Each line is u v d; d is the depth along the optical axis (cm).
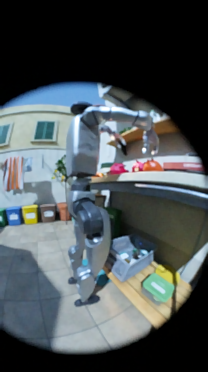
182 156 31.3
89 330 31.6
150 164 26.3
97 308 49.0
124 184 42.7
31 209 204.2
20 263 90.5
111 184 52.1
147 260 56.8
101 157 134.4
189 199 14.9
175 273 40.7
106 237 34.9
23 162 169.8
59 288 67.6
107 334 26.8
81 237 60.0
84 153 30.6
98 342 21.9
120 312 42.2
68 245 137.5
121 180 39.3
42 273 82.5
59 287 68.6
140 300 33.9
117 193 115.6
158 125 30.8
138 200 86.3
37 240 145.8
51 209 222.9
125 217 106.8
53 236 162.8
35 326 30.1
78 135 27.5
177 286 30.3
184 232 41.2
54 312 44.6
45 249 124.1
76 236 60.0
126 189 42.0
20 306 42.4
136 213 90.6
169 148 39.3
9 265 83.0
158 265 57.8
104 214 33.2
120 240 78.0
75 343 22.0
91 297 56.5
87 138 28.6
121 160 97.8
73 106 26.9
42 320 36.3
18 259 96.3
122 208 110.3
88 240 37.2
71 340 24.1
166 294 25.3
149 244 66.9
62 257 110.5
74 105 26.1
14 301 44.7
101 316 41.8
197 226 30.0
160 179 21.7
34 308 44.5
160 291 29.1
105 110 17.5
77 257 62.9
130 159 84.7
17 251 111.1
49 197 256.1
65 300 56.3
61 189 261.9
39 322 34.1
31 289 61.4
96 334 28.0
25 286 62.9
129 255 77.2
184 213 41.1
